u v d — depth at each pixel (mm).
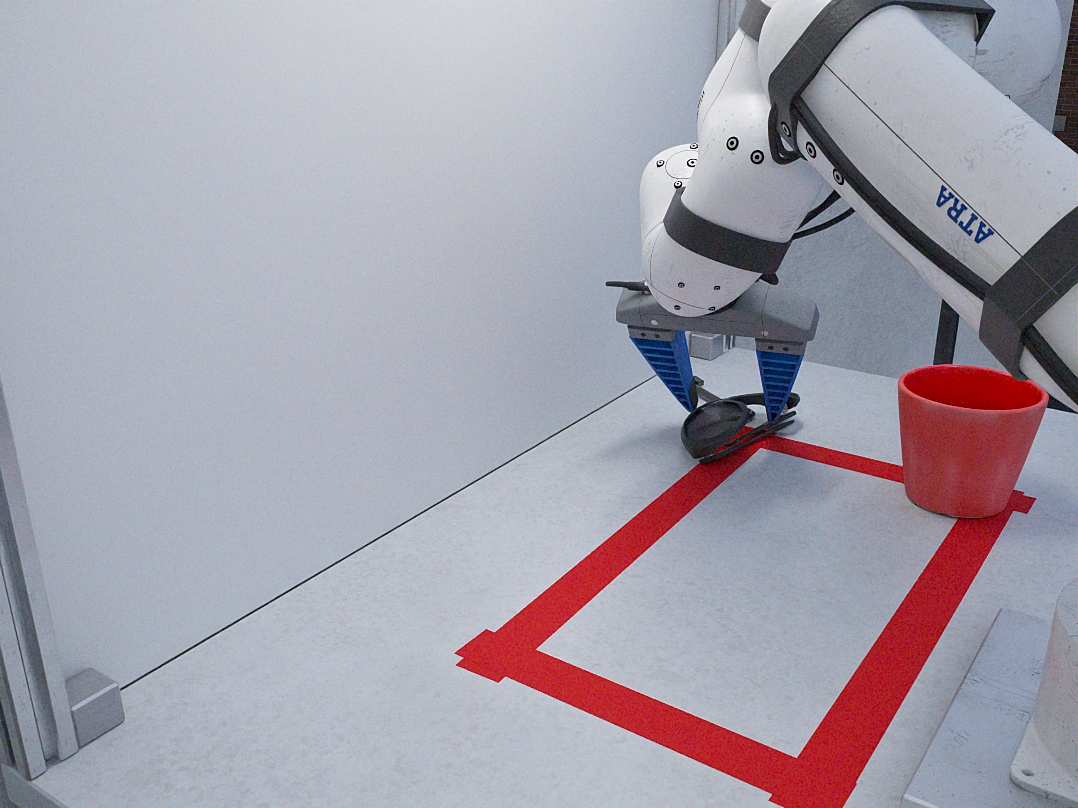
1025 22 513
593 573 746
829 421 1002
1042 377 412
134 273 576
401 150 729
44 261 532
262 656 657
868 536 794
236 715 604
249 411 665
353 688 626
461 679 634
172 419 617
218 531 664
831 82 461
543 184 878
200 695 621
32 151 515
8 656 528
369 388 753
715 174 641
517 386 909
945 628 680
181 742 583
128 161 559
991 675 605
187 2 568
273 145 636
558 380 962
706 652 658
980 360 2624
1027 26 514
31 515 555
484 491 868
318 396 712
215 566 668
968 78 423
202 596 664
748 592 722
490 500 853
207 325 624
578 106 897
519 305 886
